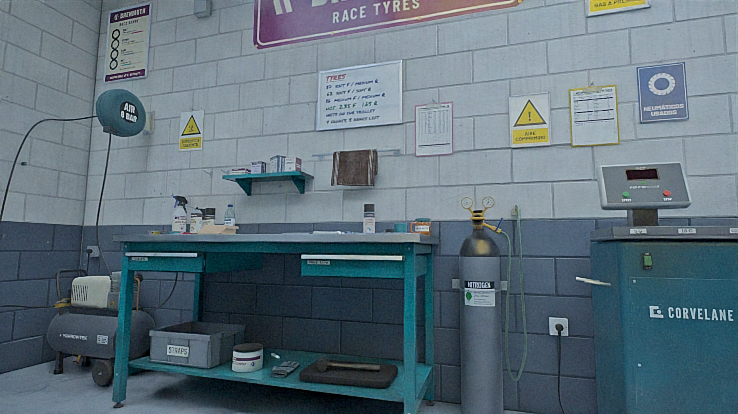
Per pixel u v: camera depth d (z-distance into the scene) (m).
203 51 2.844
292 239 1.733
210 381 2.396
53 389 2.239
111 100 2.575
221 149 2.708
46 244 2.775
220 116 2.740
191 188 2.753
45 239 2.769
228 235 1.836
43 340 2.747
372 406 2.036
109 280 2.520
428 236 1.794
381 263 1.643
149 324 2.505
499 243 2.098
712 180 1.841
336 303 2.343
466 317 1.915
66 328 2.463
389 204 2.305
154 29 3.011
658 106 1.932
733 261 1.319
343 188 2.404
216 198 2.679
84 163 3.050
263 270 2.514
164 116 2.893
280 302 2.454
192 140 2.785
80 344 2.416
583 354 1.928
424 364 2.087
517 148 2.122
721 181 1.830
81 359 2.840
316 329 2.365
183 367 1.998
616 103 1.989
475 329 1.877
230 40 2.779
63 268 2.883
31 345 2.671
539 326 2.000
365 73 2.427
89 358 2.706
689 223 1.854
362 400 2.116
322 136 2.482
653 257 1.389
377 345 2.242
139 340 2.427
